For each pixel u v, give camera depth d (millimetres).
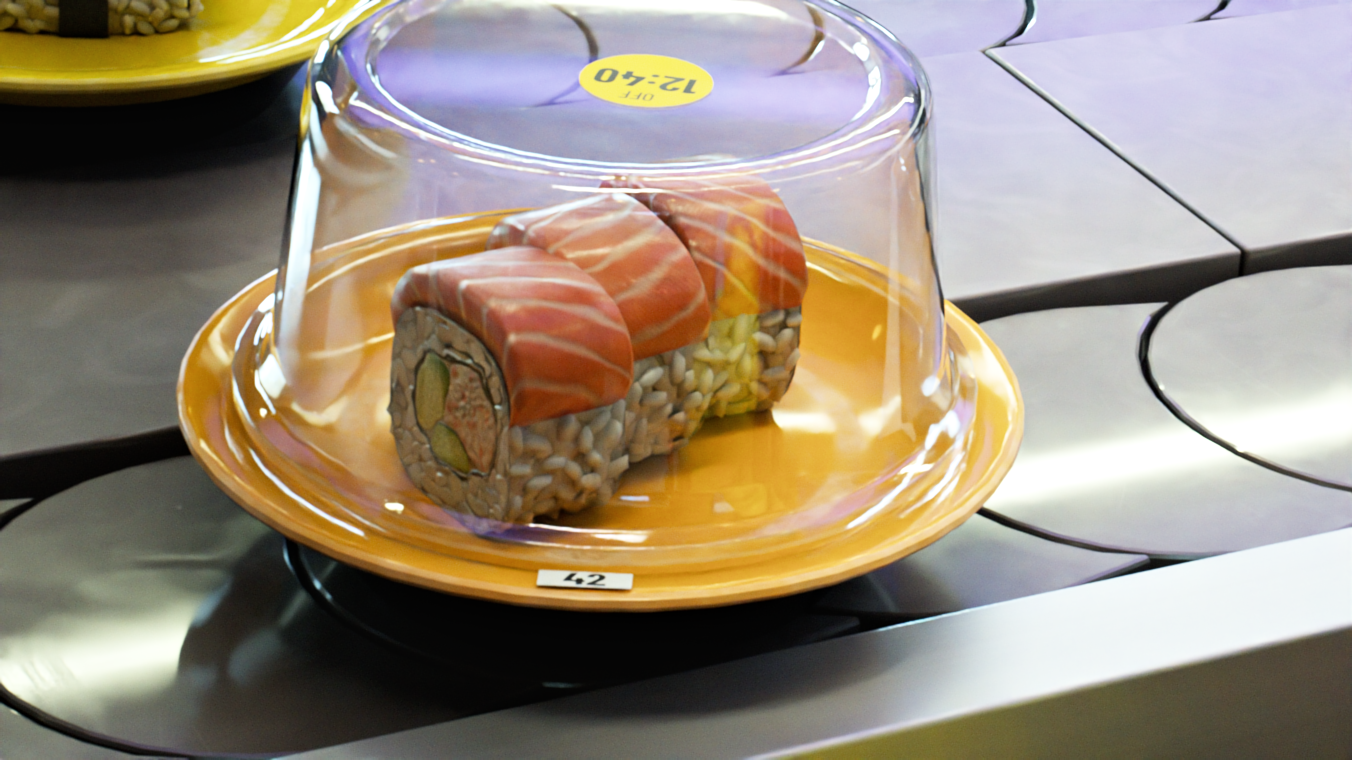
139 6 804
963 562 665
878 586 655
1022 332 755
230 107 801
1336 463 714
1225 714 642
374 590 636
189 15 813
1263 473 708
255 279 737
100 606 625
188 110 791
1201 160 837
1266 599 655
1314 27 923
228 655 614
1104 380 738
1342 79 891
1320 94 881
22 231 747
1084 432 717
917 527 614
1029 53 889
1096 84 874
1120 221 802
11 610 621
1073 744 626
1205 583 658
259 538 651
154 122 789
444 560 592
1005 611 643
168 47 804
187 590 632
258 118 821
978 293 762
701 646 625
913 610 648
